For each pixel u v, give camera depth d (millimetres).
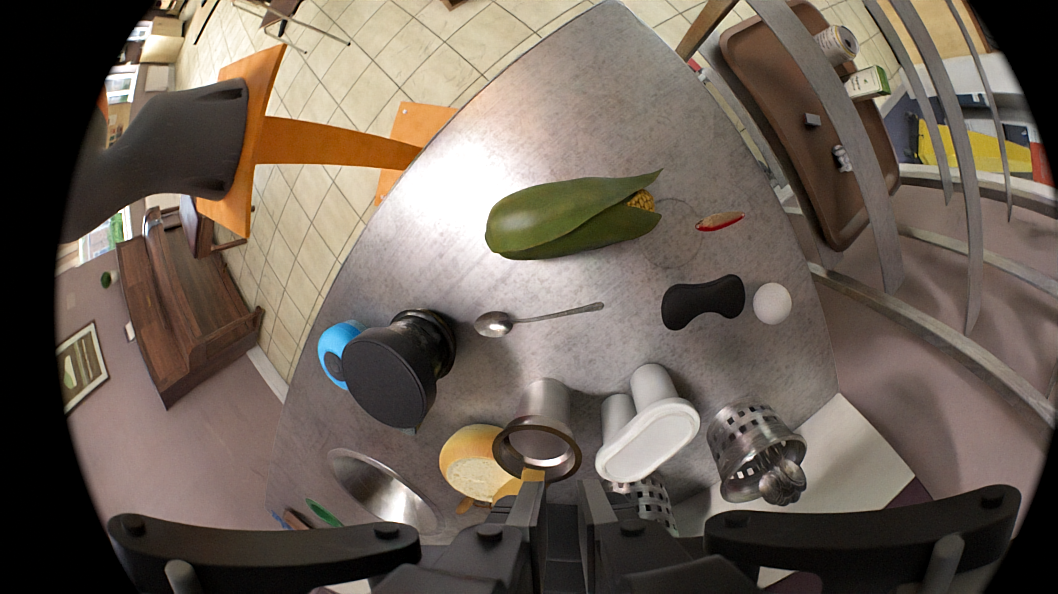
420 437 367
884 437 210
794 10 223
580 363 305
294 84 895
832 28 167
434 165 243
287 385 1680
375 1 747
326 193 1146
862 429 230
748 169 224
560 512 374
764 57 289
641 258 263
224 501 673
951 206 206
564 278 274
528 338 298
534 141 232
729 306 267
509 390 323
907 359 236
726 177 230
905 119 670
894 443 189
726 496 254
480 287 283
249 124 212
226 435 962
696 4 742
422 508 530
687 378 304
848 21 525
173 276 681
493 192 250
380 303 297
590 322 288
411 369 206
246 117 203
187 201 649
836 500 198
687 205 243
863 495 169
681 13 776
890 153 285
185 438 612
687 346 291
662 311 278
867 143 191
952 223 201
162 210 588
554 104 219
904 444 172
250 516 792
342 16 756
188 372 737
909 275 296
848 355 357
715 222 239
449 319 297
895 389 234
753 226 243
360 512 515
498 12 829
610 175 239
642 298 276
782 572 181
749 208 237
